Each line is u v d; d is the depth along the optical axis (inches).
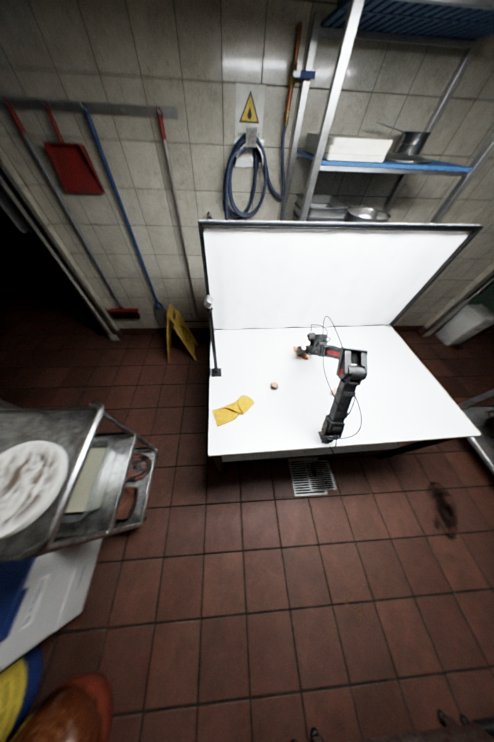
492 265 69.16
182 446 59.50
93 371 75.51
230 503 51.23
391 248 37.61
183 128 40.80
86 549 40.67
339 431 30.94
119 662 35.82
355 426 36.23
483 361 85.98
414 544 47.40
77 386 71.09
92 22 31.42
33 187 46.93
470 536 48.74
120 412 65.53
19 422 29.13
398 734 29.39
